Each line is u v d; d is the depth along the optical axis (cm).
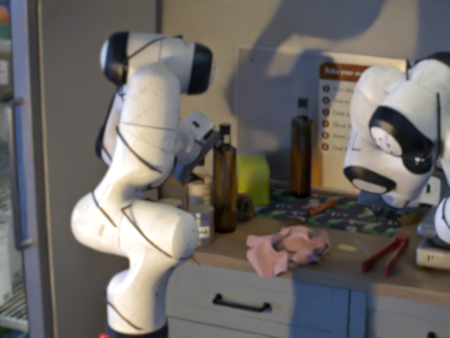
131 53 207.4
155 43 209.0
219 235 285.8
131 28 304.2
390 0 296.6
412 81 191.6
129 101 202.5
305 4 305.3
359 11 300.6
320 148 317.7
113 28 294.8
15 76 262.3
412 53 299.5
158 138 202.0
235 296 278.1
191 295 282.6
